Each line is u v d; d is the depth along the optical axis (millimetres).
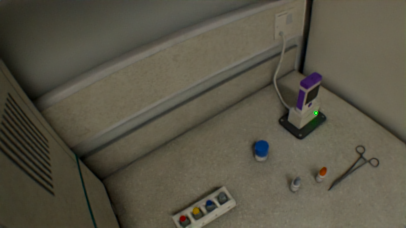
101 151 528
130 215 499
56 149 349
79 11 342
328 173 507
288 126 618
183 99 603
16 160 205
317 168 522
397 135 551
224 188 499
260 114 675
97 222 350
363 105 628
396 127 545
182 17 464
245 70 666
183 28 475
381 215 404
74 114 407
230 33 515
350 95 659
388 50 476
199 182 544
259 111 684
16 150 215
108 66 406
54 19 323
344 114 628
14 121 239
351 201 446
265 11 534
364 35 520
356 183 473
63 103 382
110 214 450
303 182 503
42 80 366
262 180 525
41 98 370
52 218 218
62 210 254
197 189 532
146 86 471
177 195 526
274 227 441
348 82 644
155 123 579
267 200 487
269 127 636
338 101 668
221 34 503
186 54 482
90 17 359
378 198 434
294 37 663
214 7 492
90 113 428
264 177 530
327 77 713
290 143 587
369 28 496
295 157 555
